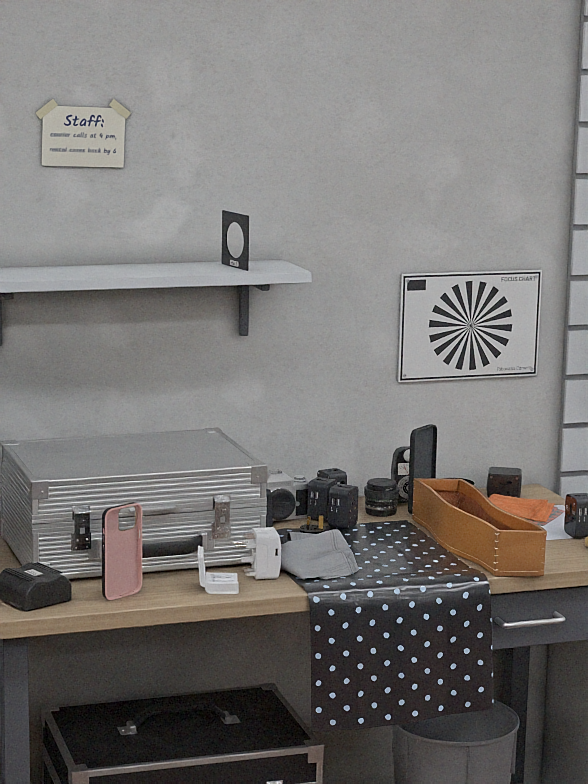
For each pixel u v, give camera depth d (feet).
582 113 11.473
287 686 11.750
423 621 9.855
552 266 11.723
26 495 9.794
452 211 11.420
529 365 11.796
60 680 11.243
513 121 11.423
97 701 10.900
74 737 10.373
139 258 10.839
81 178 10.627
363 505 11.400
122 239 10.782
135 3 10.513
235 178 10.924
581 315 11.772
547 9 11.337
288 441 11.393
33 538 9.679
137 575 9.658
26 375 10.770
